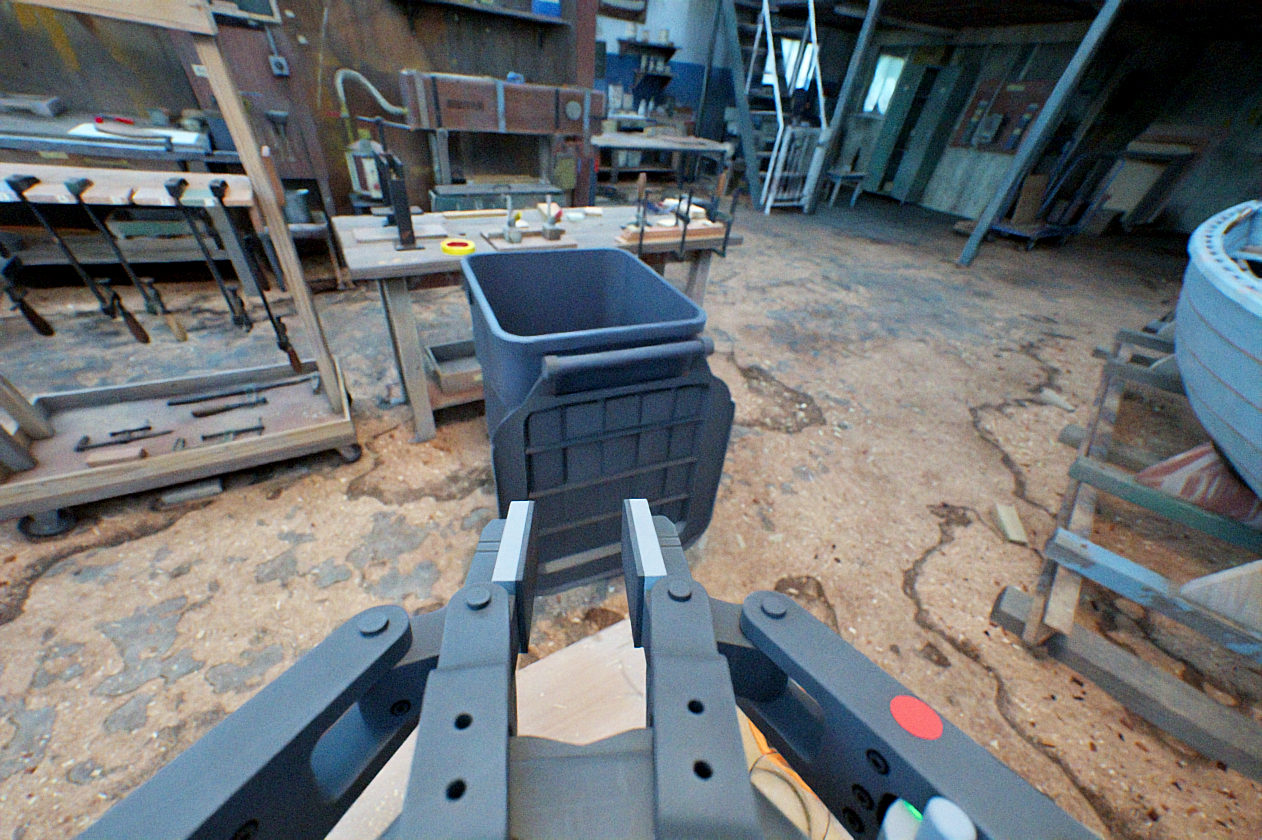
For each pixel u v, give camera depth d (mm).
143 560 1459
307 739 70
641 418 1187
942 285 4484
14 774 1052
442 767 60
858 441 2319
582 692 554
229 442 1561
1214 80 7030
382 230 1664
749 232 5371
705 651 84
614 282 1613
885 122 7615
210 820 59
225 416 1752
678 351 1053
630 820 60
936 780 65
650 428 1204
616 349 1115
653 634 88
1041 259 5623
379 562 1528
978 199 7149
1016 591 1577
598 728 525
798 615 93
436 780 58
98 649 1252
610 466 1230
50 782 1044
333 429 1703
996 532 1904
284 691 74
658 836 53
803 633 89
